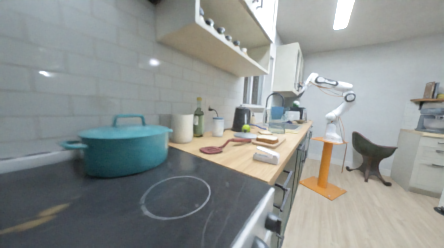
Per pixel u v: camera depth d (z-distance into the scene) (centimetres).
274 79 233.1
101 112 54.5
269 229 31.2
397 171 224.6
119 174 36.8
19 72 38.9
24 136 40.8
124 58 58.5
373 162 225.3
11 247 18.5
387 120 241.3
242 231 23.0
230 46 70.5
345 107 168.8
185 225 23.2
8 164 36.6
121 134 36.8
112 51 55.0
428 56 211.3
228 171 43.5
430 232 129.6
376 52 243.0
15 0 37.1
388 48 234.4
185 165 46.2
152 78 69.1
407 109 226.6
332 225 131.6
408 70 223.6
